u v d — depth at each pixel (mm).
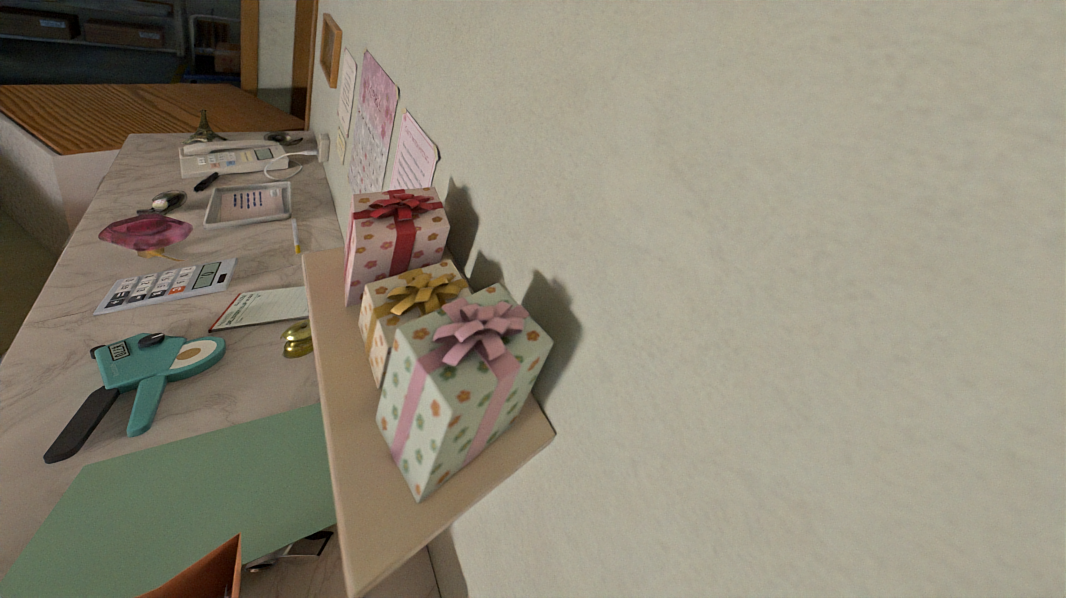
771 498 178
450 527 461
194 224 912
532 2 333
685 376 213
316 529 480
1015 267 122
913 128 141
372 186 759
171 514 454
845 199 156
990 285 126
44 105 1300
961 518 130
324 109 1284
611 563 256
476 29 416
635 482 241
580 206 282
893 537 144
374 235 334
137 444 531
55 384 567
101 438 527
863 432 151
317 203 1106
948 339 133
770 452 178
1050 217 116
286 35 2262
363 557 211
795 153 171
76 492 448
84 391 568
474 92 418
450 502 244
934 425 136
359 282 345
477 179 411
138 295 706
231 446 536
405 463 244
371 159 767
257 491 498
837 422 158
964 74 131
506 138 365
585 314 277
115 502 449
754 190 185
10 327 1130
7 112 1223
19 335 610
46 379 569
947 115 134
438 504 241
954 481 132
